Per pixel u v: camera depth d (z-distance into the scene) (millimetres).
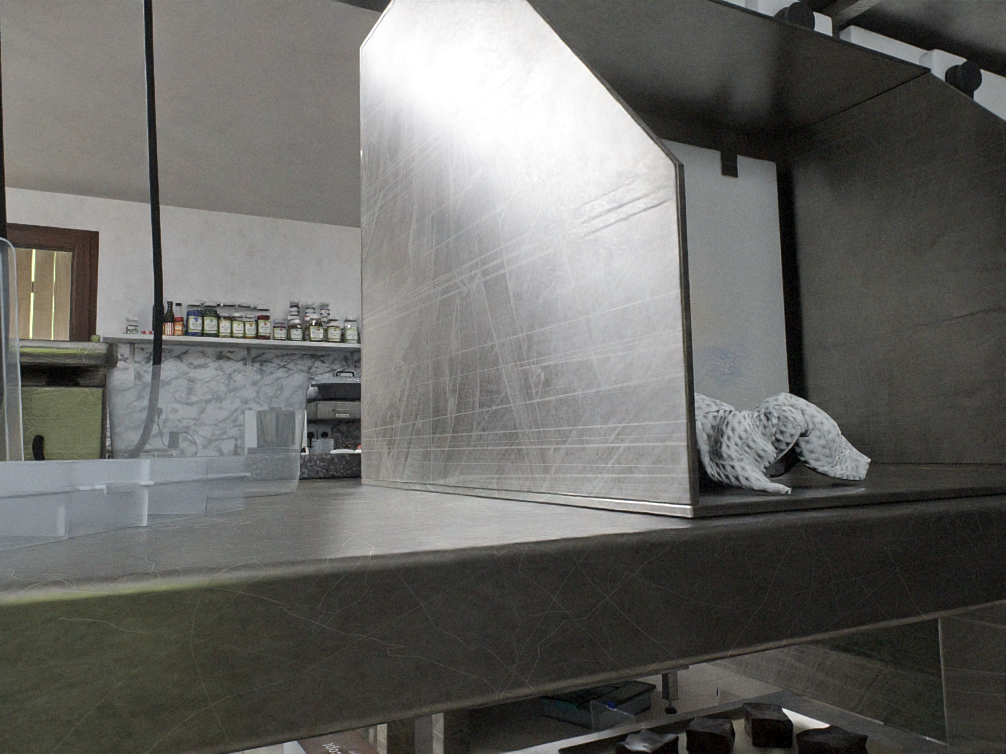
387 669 184
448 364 433
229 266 4519
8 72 2836
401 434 495
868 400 690
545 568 206
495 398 382
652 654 220
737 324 729
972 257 612
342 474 711
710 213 727
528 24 364
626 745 1033
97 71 2843
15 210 4046
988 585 294
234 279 4525
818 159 745
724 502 266
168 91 3011
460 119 428
